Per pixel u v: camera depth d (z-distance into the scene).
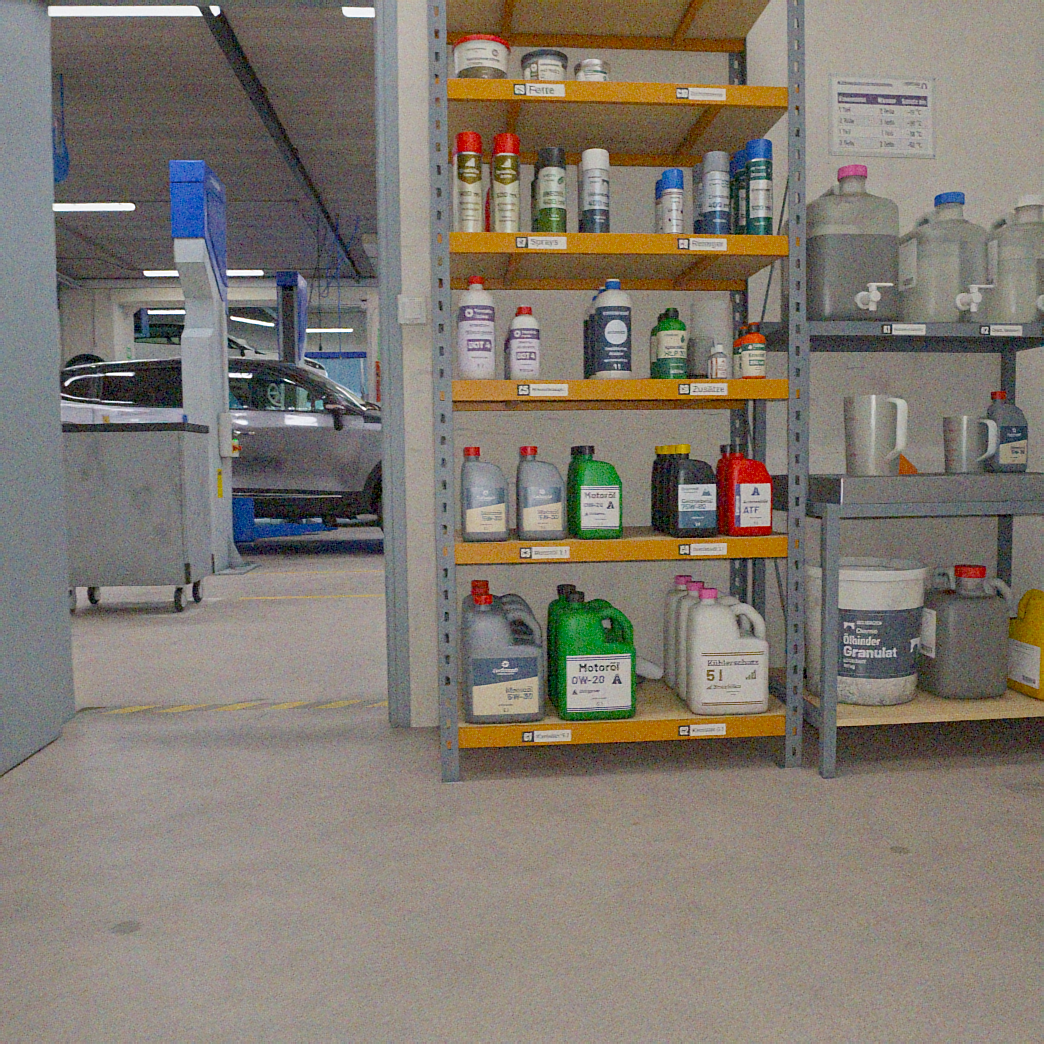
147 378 8.078
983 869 1.568
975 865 1.584
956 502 2.020
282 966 1.298
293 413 6.957
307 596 4.956
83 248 10.656
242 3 2.499
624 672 2.087
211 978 1.266
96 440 4.329
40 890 1.530
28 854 1.674
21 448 2.223
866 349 2.498
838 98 2.464
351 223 9.825
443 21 1.926
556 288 2.408
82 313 12.443
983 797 1.903
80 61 5.675
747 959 1.302
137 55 5.622
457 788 2.018
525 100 1.961
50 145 2.491
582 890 1.527
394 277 2.401
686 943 1.351
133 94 6.226
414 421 2.438
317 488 6.980
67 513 4.341
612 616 2.119
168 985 1.247
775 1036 1.122
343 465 6.972
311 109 6.594
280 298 9.073
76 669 3.223
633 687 2.101
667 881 1.555
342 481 6.998
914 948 1.318
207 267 5.783
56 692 2.388
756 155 2.041
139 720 2.572
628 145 2.330
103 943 1.358
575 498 2.086
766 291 2.263
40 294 2.329
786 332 2.224
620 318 2.037
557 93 1.960
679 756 2.215
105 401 8.164
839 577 2.124
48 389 2.477
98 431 4.324
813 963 1.287
